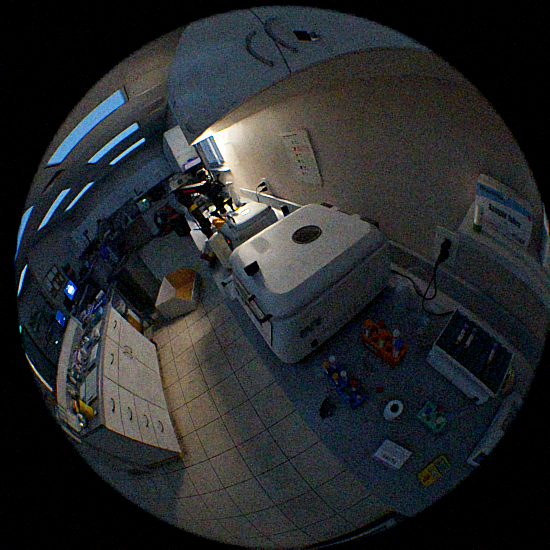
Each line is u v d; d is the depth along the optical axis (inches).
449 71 3.09
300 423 48.37
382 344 20.47
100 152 80.59
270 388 59.04
